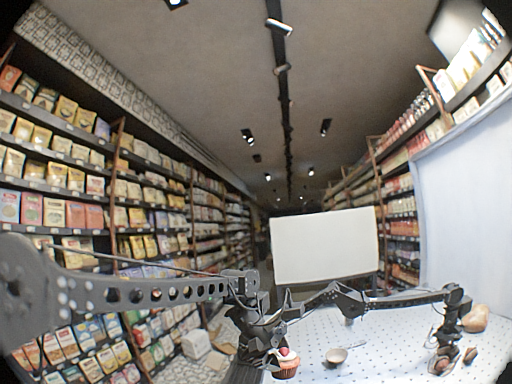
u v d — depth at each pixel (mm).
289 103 1611
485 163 385
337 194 4348
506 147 216
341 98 1746
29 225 443
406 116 1208
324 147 3166
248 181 5210
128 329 975
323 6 683
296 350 676
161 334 1384
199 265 2532
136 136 1646
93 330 734
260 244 7749
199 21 779
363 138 2781
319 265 1847
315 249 1879
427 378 205
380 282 2010
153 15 620
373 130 2472
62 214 718
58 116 629
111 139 1373
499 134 244
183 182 2514
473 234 498
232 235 4322
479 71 246
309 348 674
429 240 922
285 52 1134
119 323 1050
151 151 1760
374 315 815
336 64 1244
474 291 403
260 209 12089
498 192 310
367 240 1784
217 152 3033
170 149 2117
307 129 2485
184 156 2398
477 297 362
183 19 731
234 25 862
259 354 306
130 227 1421
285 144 2637
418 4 358
